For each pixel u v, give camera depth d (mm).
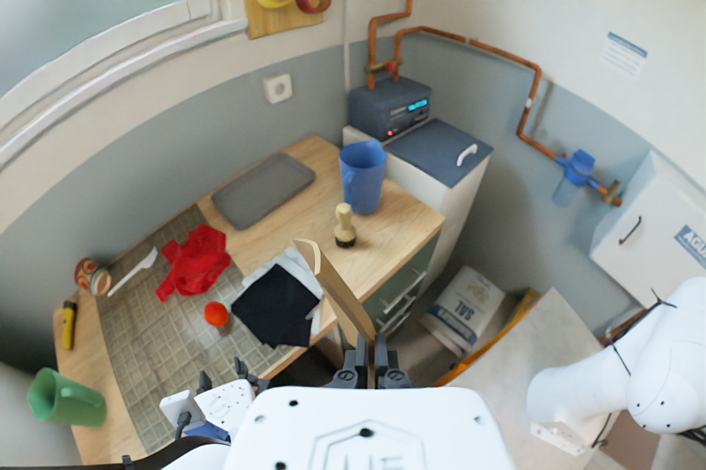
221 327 549
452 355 1326
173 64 516
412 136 981
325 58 851
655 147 562
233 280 627
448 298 1339
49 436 264
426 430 78
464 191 973
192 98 615
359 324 162
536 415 379
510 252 1396
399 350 1356
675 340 141
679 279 513
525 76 842
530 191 1115
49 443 251
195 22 538
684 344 129
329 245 698
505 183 1204
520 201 1187
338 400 97
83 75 386
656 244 565
